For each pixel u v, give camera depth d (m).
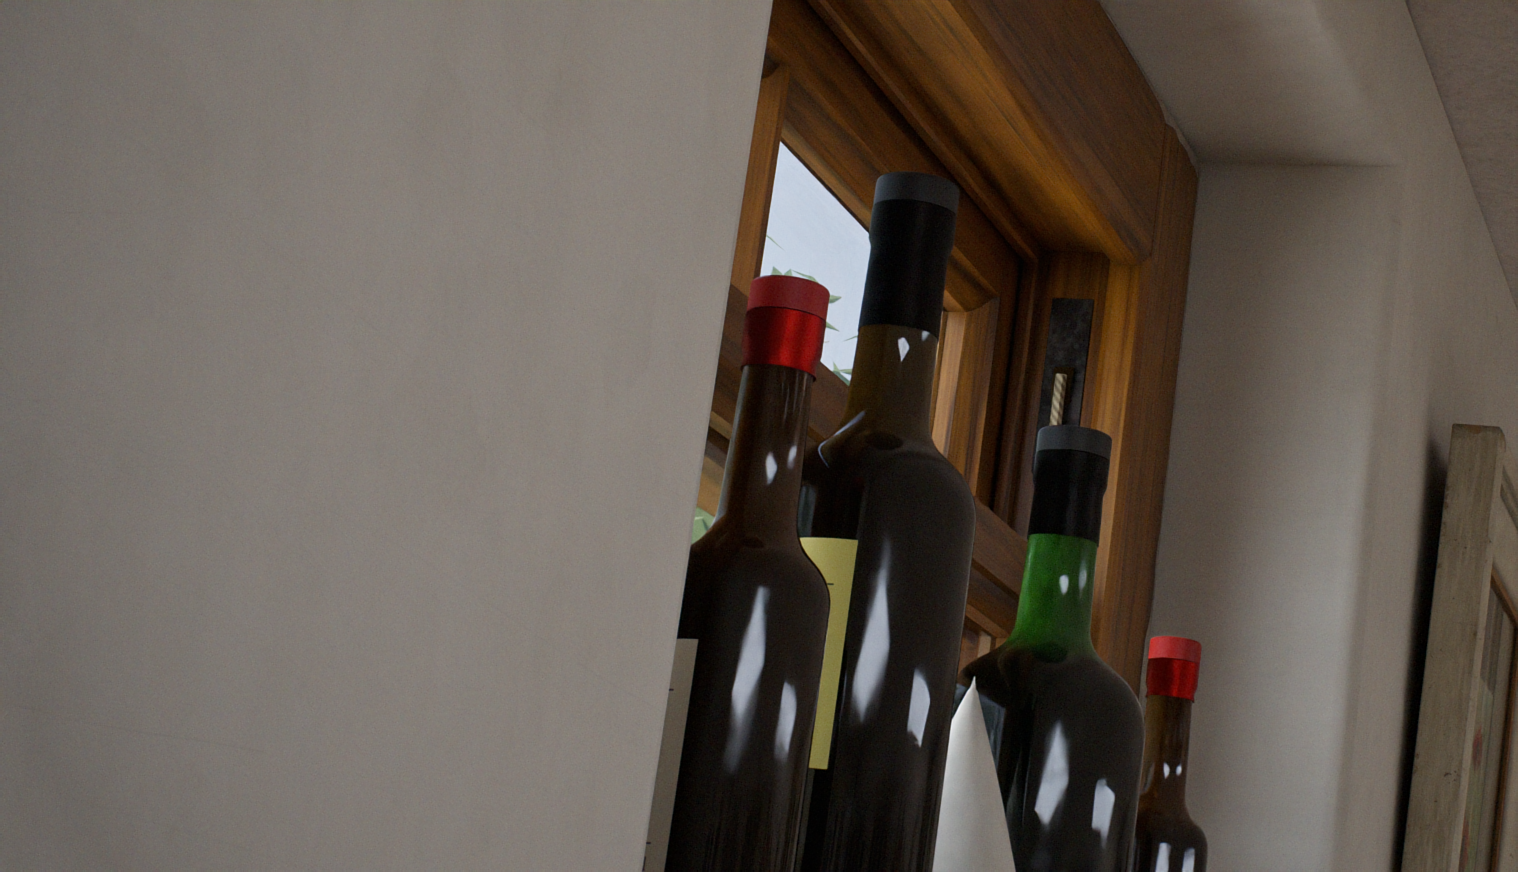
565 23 0.754
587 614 0.779
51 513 0.554
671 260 0.822
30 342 0.546
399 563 0.683
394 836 0.685
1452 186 2.175
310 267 0.641
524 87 0.734
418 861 0.696
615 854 0.801
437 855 0.705
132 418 0.579
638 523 0.807
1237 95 1.869
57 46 0.550
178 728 0.598
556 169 0.752
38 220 0.547
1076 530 1.423
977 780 1.278
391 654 0.680
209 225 0.602
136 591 0.582
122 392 0.575
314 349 0.644
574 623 0.772
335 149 0.649
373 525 0.671
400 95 0.675
